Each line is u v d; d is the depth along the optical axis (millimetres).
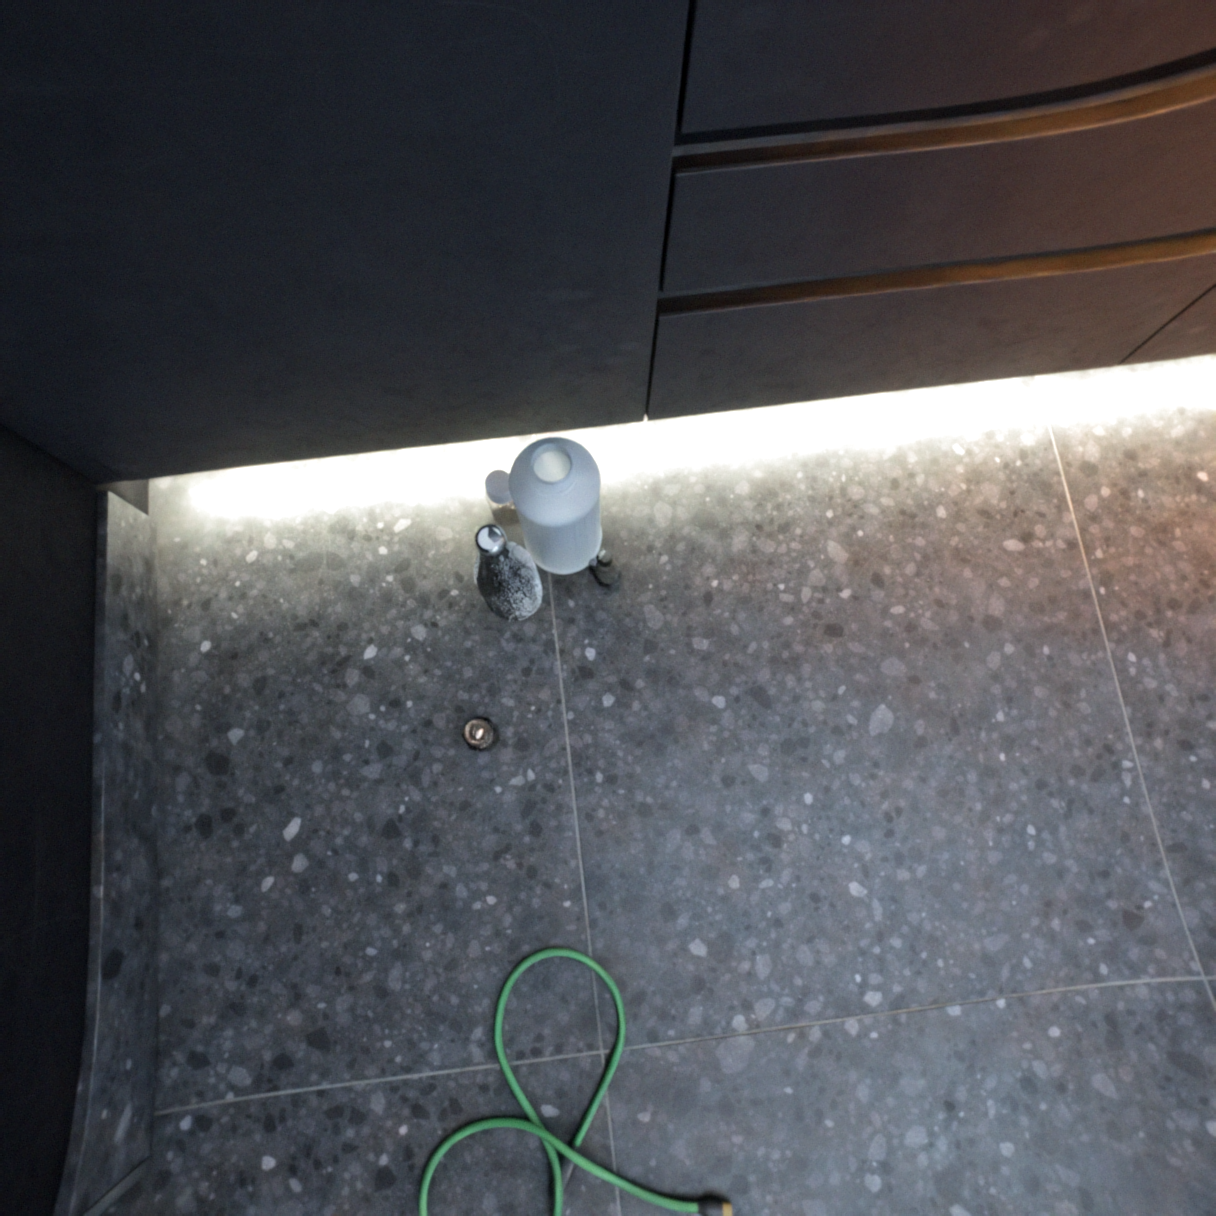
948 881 858
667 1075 817
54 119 437
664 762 886
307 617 925
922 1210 791
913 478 959
